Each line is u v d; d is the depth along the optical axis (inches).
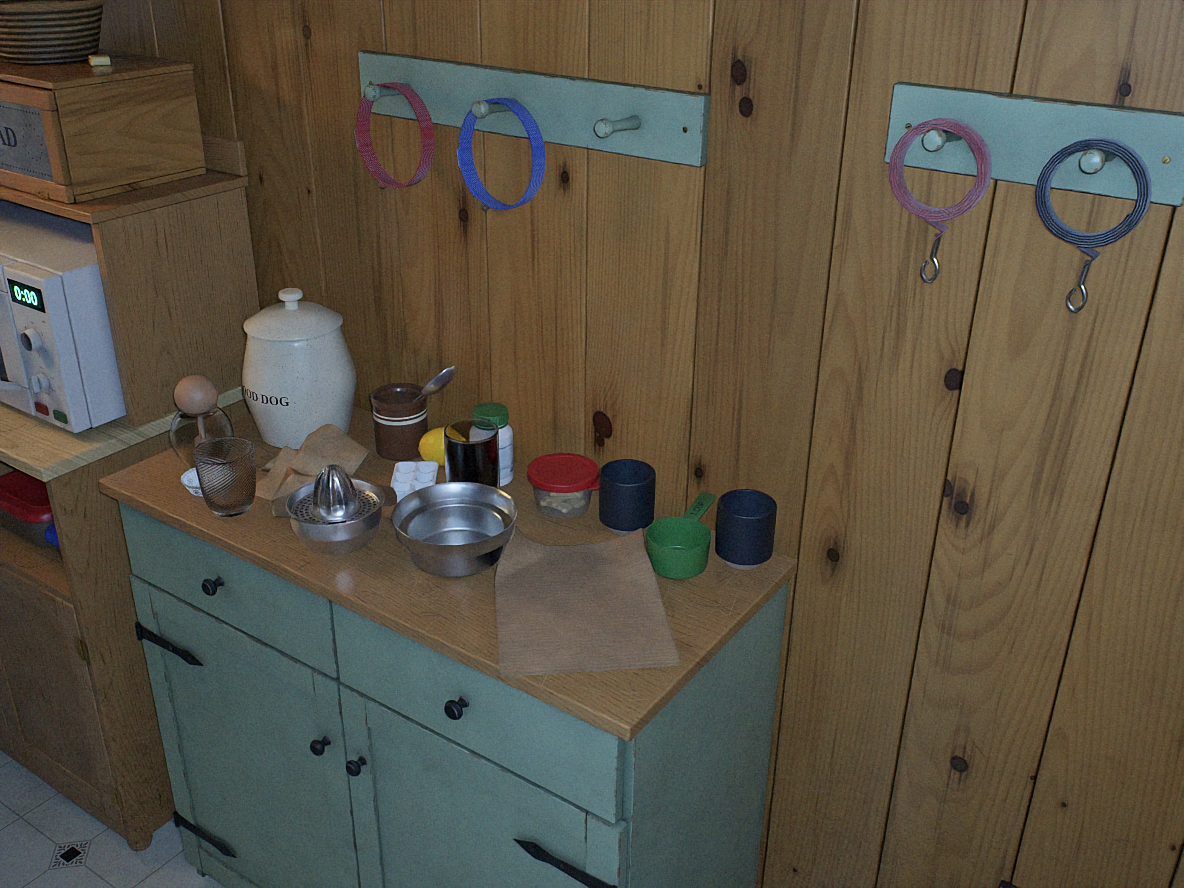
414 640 56.96
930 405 55.87
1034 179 48.56
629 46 58.18
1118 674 55.35
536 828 57.98
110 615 78.28
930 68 50.08
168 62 74.29
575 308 66.42
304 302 73.29
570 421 69.86
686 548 63.39
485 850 61.34
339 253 76.29
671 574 60.61
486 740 57.42
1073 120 46.85
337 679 63.75
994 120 48.62
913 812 65.64
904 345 55.51
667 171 59.56
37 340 71.21
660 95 57.33
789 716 68.38
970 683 60.32
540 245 66.21
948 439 56.02
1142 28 44.91
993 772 61.52
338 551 62.30
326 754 66.82
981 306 52.63
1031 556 55.71
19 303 71.33
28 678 85.64
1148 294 48.33
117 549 77.31
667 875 60.24
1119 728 56.35
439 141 67.73
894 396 56.80
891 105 50.95
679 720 55.93
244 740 72.40
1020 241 50.56
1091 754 57.75
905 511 58.80
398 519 62.05
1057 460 53.22
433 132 65.09
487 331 71.18
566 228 64.68
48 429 75.32
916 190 52.40
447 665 57.01
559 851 57.57
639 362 65.17
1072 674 56.75
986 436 54.79
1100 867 59.85
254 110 75.97
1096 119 46.34
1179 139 44.91
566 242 65.04
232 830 78.08
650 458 67.29
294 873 75.11
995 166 49.28
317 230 76.80
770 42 53.83
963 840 64.32
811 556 63.21
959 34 48.88
